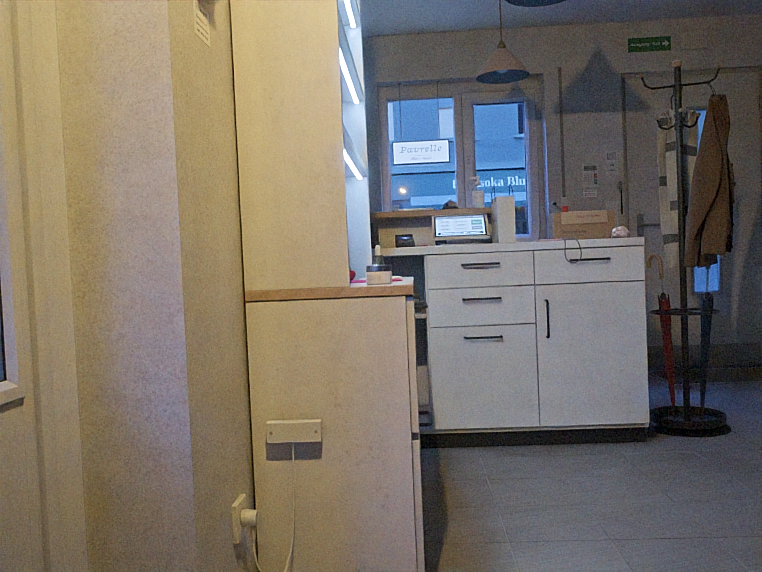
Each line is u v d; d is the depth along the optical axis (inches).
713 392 162.10
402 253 120.15
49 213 44.53
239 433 62.23
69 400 46.09
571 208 195.72
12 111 42.35
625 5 180.64
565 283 119.99
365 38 196.63
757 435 123.30
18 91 42.79
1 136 40.81
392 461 64.29
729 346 196.22
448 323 120.27
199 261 52.69
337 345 64.13
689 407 130.38
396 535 64.53
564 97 194.68
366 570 64.78
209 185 56.14
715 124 123.43
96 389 49.17
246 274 64.28
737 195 194.64
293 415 64.56
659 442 121.46
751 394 158.06
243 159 63.90
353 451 64.43
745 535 80.52
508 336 119.88
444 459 116.71
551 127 195.15
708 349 130.12
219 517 55.10
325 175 63.61
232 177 63.49
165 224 48.51
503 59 146.63
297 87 63.43
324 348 64.20
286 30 63.28
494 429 121.33
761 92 193.96
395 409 64.10
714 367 196.61
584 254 118.76
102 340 49.02
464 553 78.89
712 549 77.13
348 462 64.49
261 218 64.02
